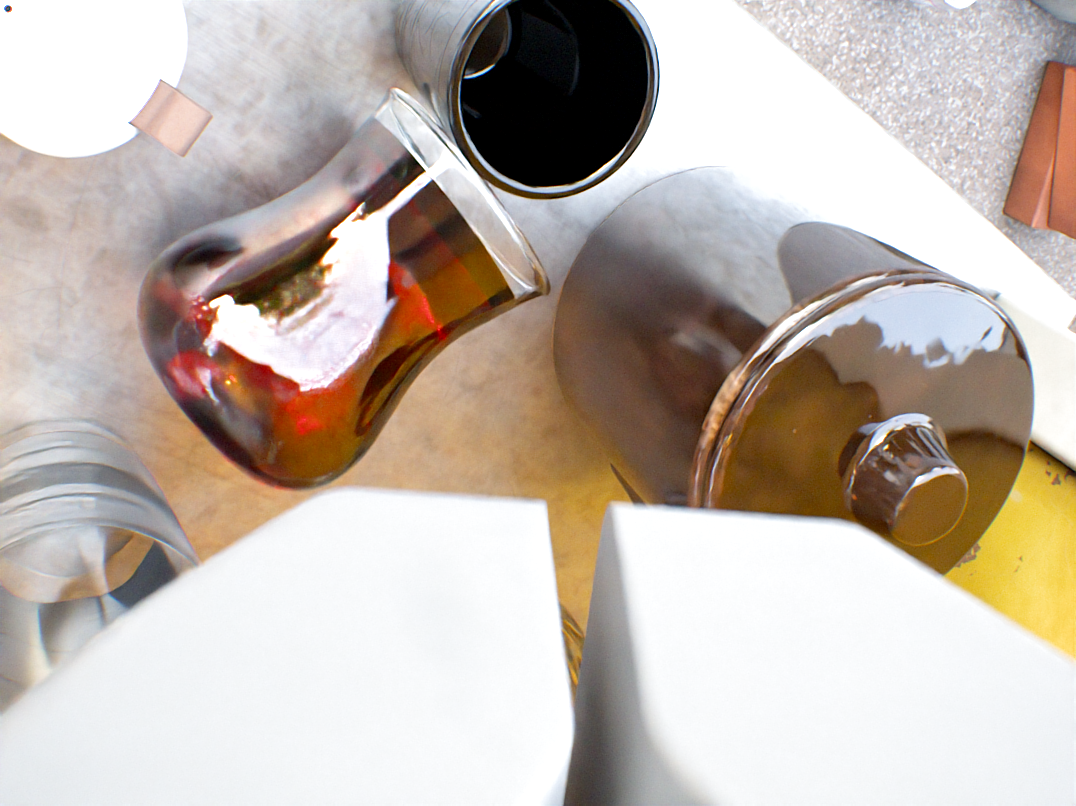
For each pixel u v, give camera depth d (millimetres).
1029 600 344
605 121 256
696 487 264
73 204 268
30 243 267
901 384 264
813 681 55
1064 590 337
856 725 51
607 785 61
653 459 280
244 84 274
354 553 62
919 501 257
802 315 258
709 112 324
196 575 59
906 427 266
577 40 265
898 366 262
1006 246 384
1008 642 60
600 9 246
